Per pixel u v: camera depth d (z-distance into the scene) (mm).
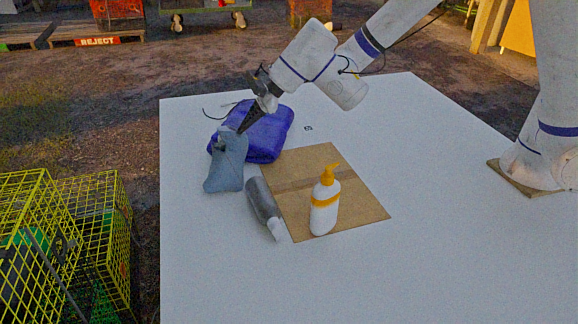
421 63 4459
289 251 909
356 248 920
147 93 3651
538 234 968
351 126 1424
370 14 6411
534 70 4323
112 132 3028
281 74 953
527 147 1084
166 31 5395
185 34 5287
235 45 4914
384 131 1397
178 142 1311
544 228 987
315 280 840
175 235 946
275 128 1281
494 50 4904
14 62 4286
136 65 4266
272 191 1090
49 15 6037
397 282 839
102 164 2660
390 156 1258
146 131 3049
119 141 2917
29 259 914
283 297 802
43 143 2877
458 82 3995
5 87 3717
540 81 846
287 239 941
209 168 1147
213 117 1467
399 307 787
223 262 878
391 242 938
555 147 882
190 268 862
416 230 974
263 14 6300
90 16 6024
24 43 4853
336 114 1504
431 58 4610
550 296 814
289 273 855
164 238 937
